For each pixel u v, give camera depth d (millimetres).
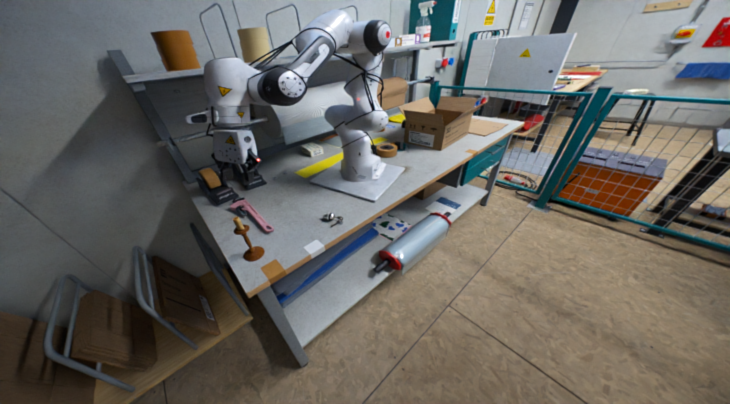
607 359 969
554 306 1170
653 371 924
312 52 533
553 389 903
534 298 1213
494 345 1046
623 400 860
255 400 951
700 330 1029
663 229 1372
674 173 2063
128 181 1028
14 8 685
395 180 989
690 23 2520
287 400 942
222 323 1179
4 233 862
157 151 1048
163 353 1081
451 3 1359
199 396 978
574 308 1154
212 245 1419
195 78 990
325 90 1154
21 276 940
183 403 962
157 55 917
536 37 1612
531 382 926
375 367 1013
